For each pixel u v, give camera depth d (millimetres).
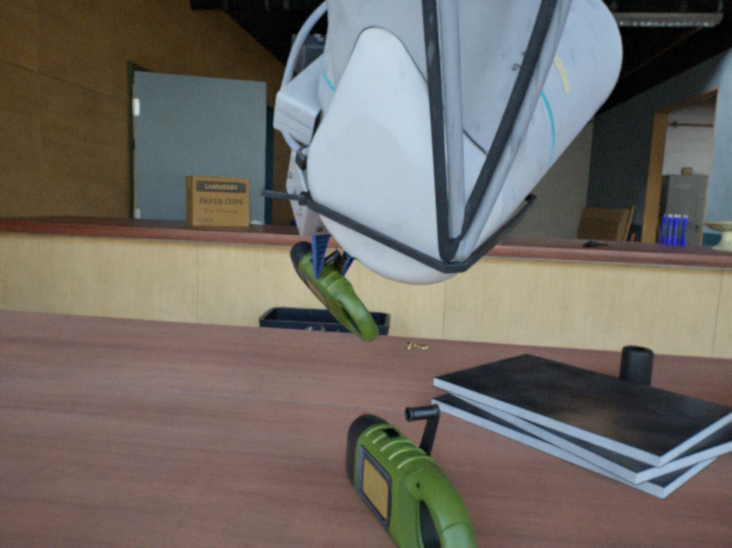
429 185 247
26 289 2977
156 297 2903
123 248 2890
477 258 265
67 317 922
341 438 505
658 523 390
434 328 2764
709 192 5508
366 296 2782
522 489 428
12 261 2966
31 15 3155
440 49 223
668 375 737
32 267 2957
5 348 736
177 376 654
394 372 703
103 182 3936
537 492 425
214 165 4437
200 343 799
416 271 286
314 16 496
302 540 354
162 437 492
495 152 227
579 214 9886
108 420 523
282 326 2358
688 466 457
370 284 2772
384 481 351
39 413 533
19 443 470
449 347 833
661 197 9500
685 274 2606
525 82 213
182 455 461
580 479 448
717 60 5493
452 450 490
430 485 319
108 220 3192
